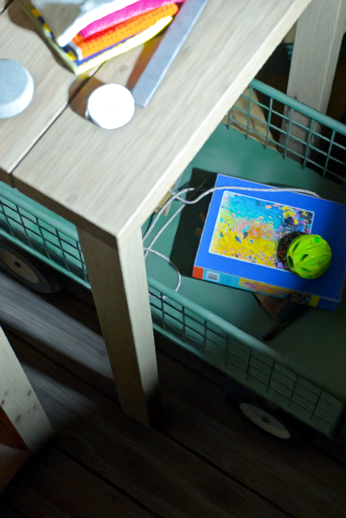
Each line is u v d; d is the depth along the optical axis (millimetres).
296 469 1762
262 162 1734
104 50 1071
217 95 1051
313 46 1535
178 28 1082
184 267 1641
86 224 999
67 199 995
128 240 1008
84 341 1886
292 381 1544
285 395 1493
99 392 1838
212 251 1552
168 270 1639
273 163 1733
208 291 1620
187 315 1461
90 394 1835
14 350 1879
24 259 1783
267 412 1648
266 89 1583
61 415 1817
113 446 1788
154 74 1057
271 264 1546
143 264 1205
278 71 1941
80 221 1002
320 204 1594
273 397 1533
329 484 1748
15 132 1034
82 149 1023
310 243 1486
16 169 1013
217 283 1626
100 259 1161
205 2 1096
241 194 1597
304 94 1656
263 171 1726
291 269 1511
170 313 1603
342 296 1611
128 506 1738
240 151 1746
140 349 1416
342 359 1560
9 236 1676
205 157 1742
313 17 1478
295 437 1669
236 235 1565
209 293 1618
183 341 1575
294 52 1577
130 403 1718
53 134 1032
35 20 1095
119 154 1019
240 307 1605
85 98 1053
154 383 1623
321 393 1383
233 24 1096
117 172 1009
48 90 1059
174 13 1105
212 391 1834
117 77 1065
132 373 1529
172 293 1417
